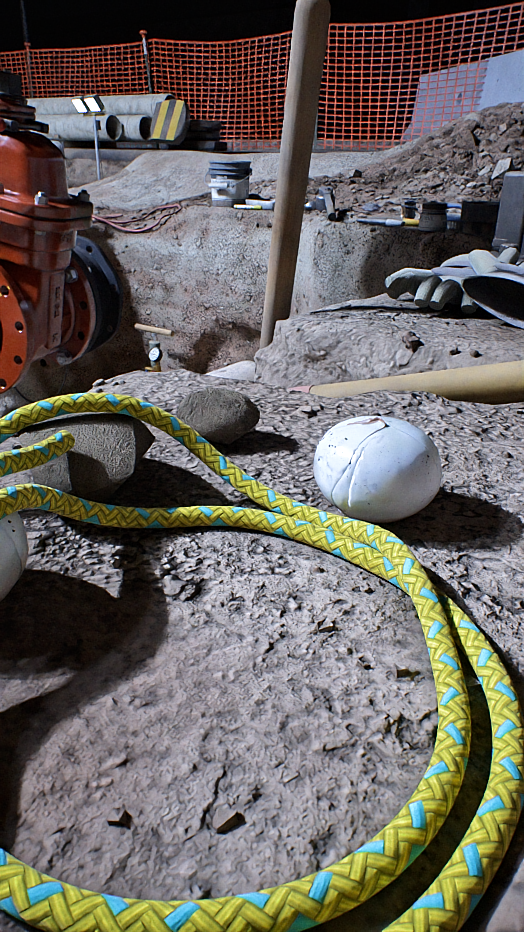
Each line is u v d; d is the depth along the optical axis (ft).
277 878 0.584
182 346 11.178
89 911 0.525
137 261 11.111
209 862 0.597
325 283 8.351
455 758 0.660
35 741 0.712
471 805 0.653
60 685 0.789
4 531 0.861
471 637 0.828
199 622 0.897
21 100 5.850
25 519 1.137
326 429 1.535
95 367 11.649
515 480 1.310
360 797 0.654
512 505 1.203
